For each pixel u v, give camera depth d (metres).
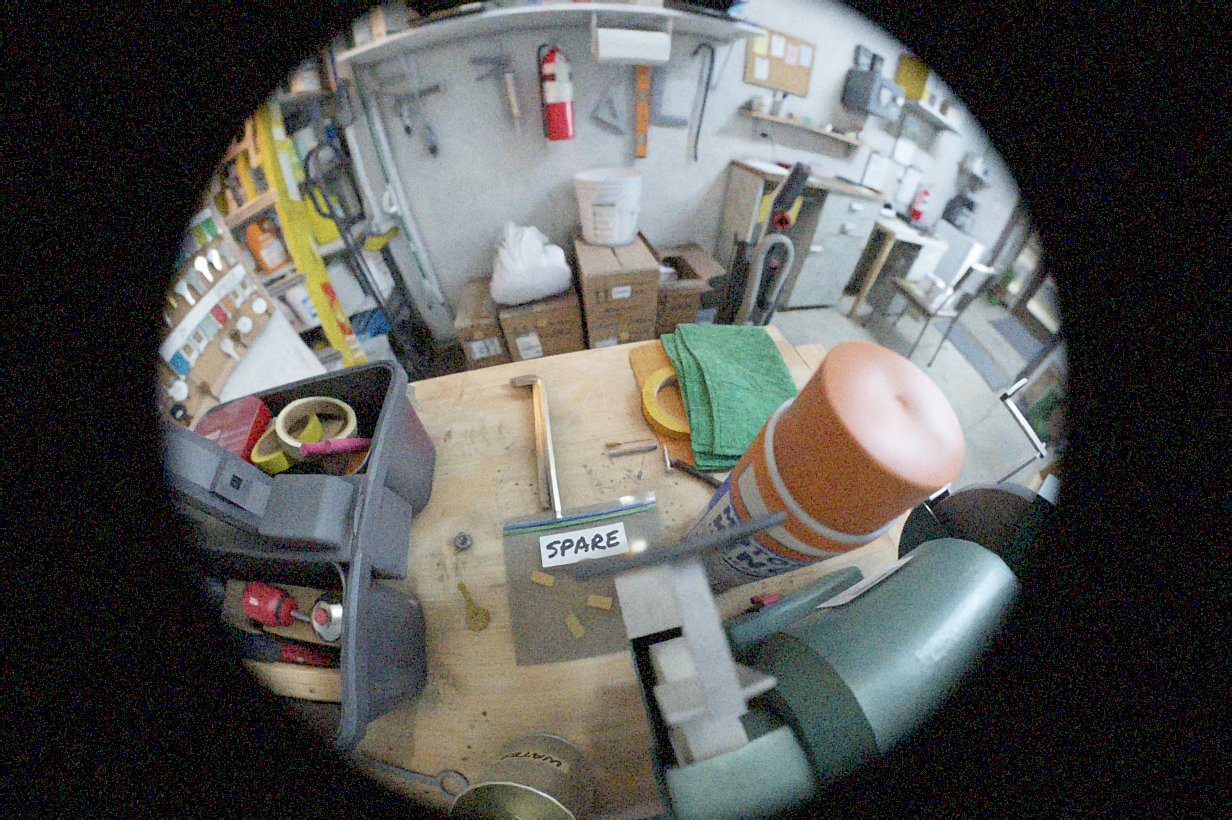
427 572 0.260
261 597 0.132
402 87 0.756
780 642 0.120
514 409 0.395
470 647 0.218
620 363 0.445
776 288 1.112
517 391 0.415
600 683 0.203
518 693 0.194
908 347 1.729
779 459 0.120
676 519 0.302
